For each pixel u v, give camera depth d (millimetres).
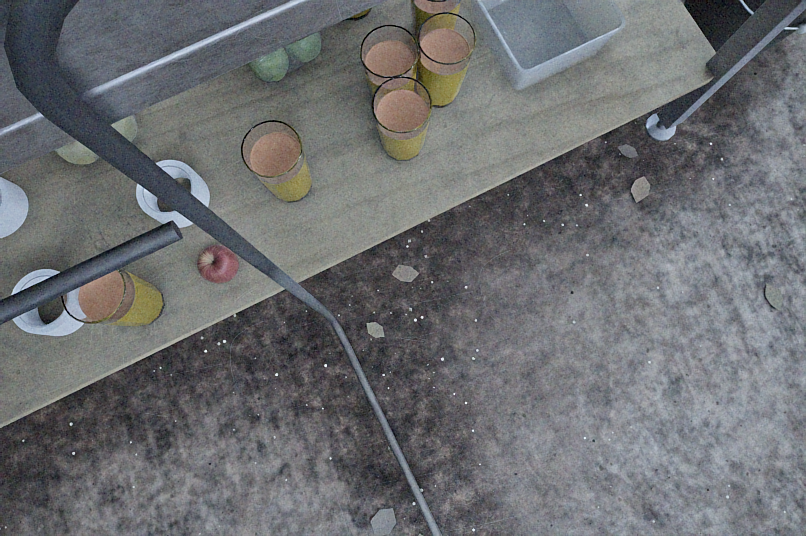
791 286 1134
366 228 918
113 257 381
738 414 1086
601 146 1197
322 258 909
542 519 1052
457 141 947
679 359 1108
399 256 1154
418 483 1066
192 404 1099
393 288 1141
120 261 382
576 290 1137
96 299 782
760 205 1169
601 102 958
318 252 911
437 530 1024
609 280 1140
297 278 903
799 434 1078
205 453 1080
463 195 928
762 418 1084
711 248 1151
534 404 1093
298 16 267
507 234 1161
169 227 384
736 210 1167
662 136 1190
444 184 932
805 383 1097
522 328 1122
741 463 1068
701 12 1157
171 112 962
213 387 1105
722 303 1129
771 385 1096
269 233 918
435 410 1093
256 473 1072
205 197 911
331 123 955
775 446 1074
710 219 1163
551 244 1156
